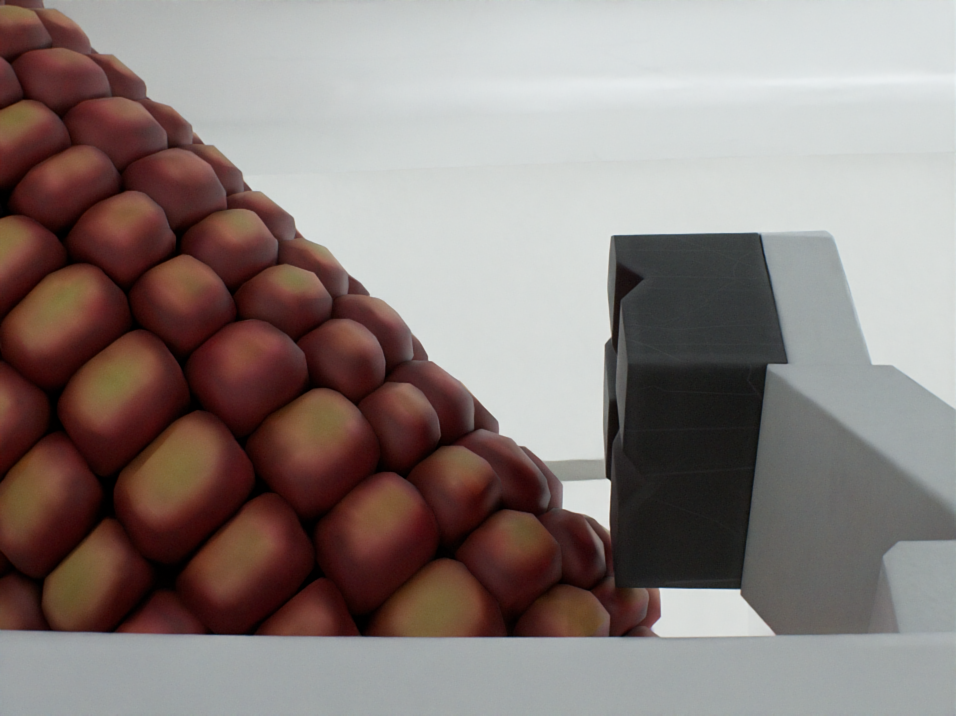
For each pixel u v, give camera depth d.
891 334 0.235
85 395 0.108
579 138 0.209
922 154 0.236
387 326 0.121
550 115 0.193
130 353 0.109
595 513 0.228
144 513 0.106
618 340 0.111
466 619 0.107
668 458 0.108
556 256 0.233
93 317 0.110
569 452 0.232
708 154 0.226
